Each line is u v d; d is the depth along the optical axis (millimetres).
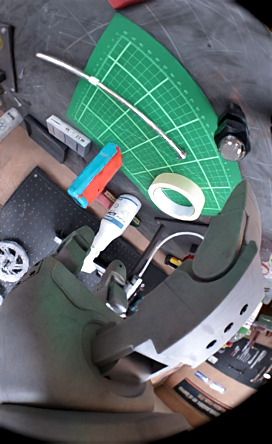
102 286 124
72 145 306
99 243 363
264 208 111
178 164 181
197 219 259
